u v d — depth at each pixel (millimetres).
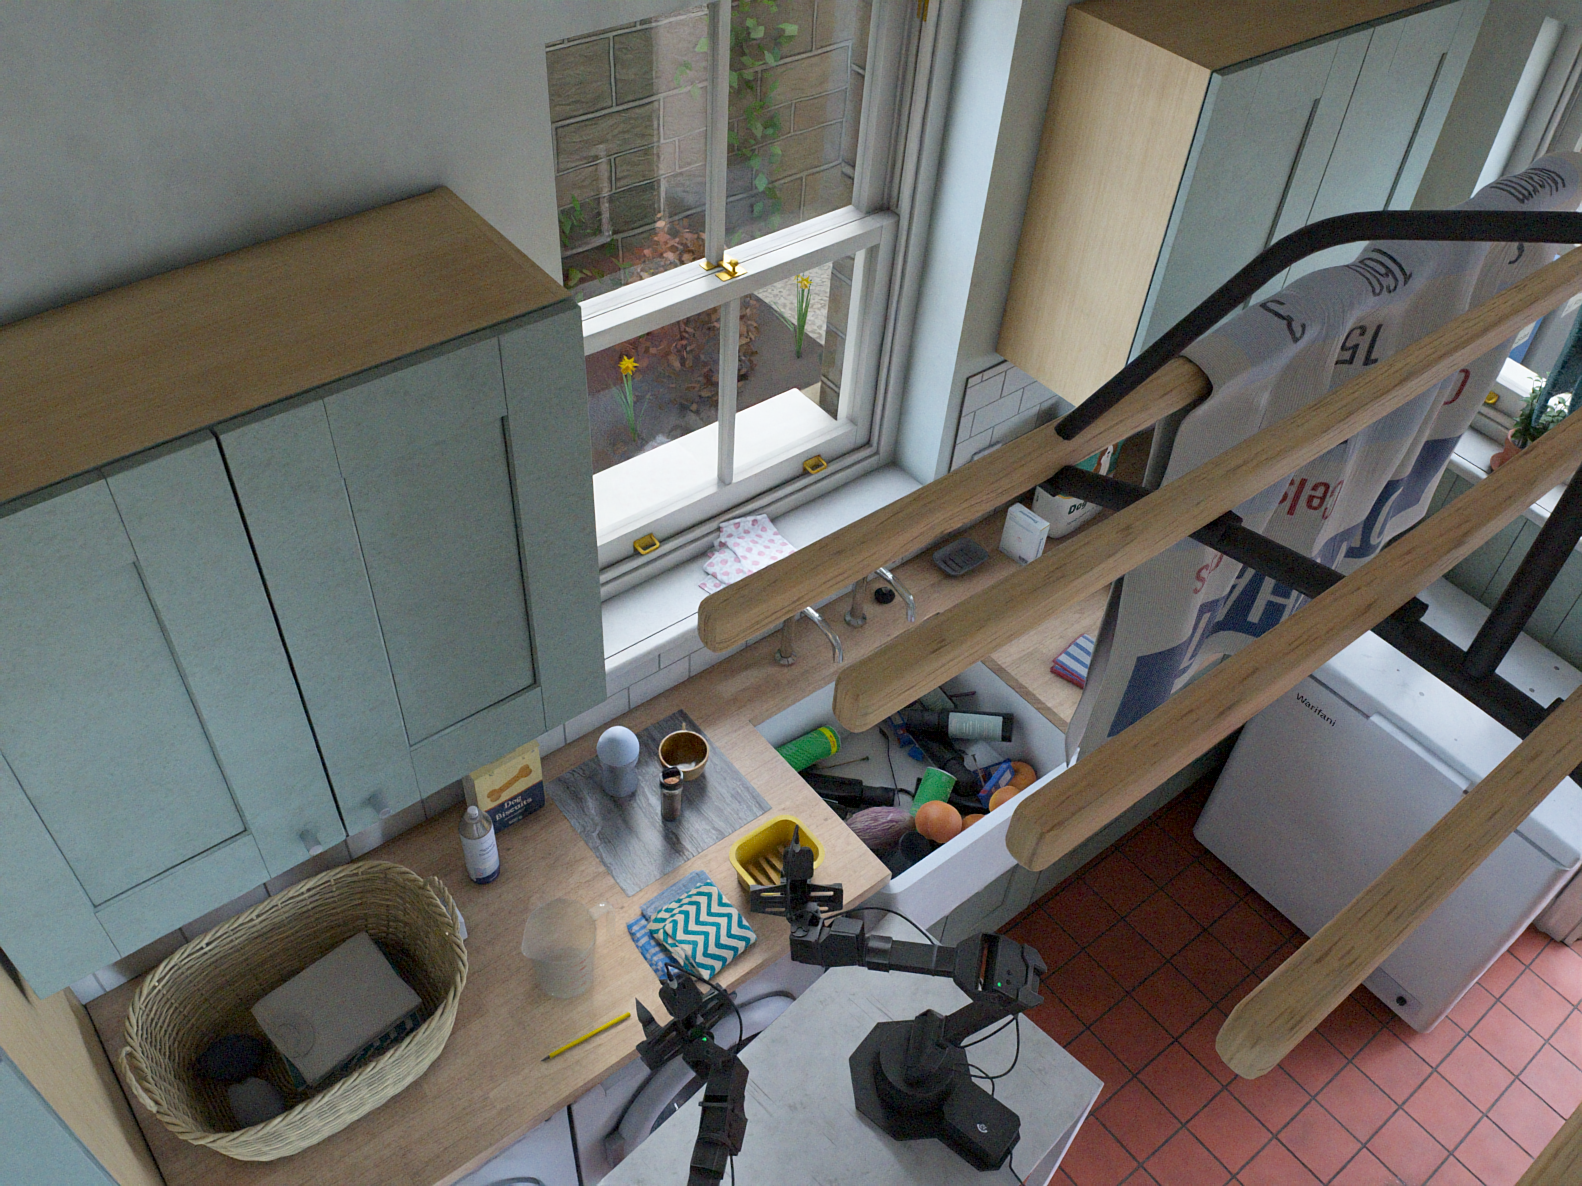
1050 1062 2219
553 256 1832
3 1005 1403
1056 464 585
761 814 2471
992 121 2281
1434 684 2870
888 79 2335
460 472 1524
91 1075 1799
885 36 2268
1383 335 725
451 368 1415
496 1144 2017
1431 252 707
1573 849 2566
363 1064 2036
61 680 1346
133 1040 1902
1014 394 2840
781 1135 2111
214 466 1301
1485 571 3120
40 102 1292
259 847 1687
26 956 1536
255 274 1491
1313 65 2166
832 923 1955
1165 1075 3082
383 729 1700
